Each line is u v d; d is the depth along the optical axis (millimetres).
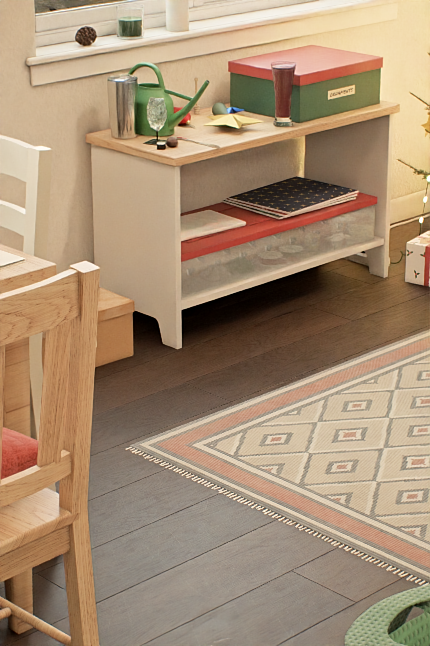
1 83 4338
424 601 1458
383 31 5389
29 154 3124
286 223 4747
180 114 4492
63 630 3118
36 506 2616
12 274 2804
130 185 4494
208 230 4628
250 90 4787
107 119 4634
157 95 4504
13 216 3216
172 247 4427
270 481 3718
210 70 4872
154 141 4459
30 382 3237
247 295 4950
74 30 4595
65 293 2410
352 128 5046
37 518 2577
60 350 2442
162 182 4391
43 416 2468
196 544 3445
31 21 4356
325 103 4740
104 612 3181
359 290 4992
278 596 3238
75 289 2429
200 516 3567
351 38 5285
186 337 4611
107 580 3300
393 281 5072
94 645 2685
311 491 3670
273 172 5184
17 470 2590
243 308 4839
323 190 5002
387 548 3415
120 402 4169
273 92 4722
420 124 5655
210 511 3589
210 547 3432
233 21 4907
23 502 2630
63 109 4511
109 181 4558
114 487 3703
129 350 4464
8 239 4490
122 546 3437
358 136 5036
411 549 3410
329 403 4146
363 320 4740
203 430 3988
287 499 3631
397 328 4676
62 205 4597
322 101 4728
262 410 4104
